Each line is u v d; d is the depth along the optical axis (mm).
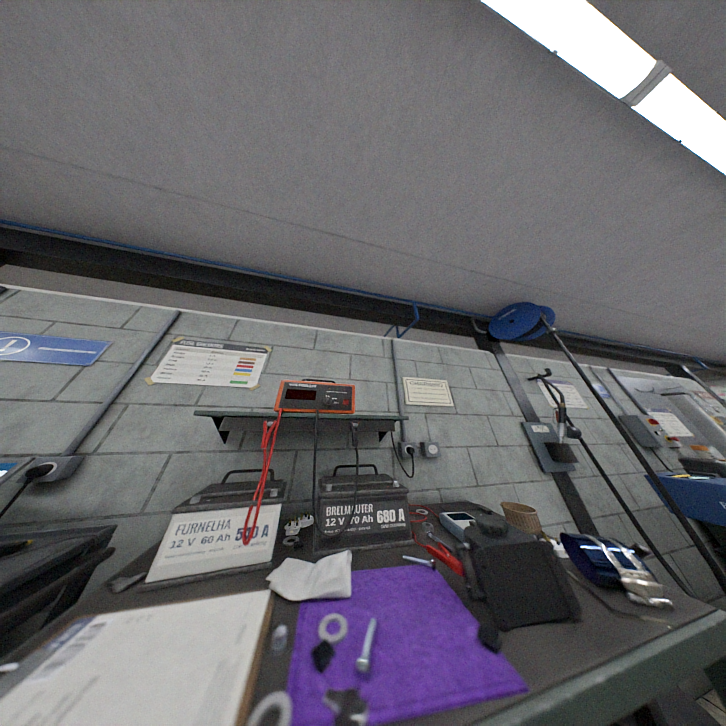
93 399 687
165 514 584
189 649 253
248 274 1207
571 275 1206
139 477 612
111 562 512
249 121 610
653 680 242
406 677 226
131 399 716
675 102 521
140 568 404
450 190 783
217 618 294
